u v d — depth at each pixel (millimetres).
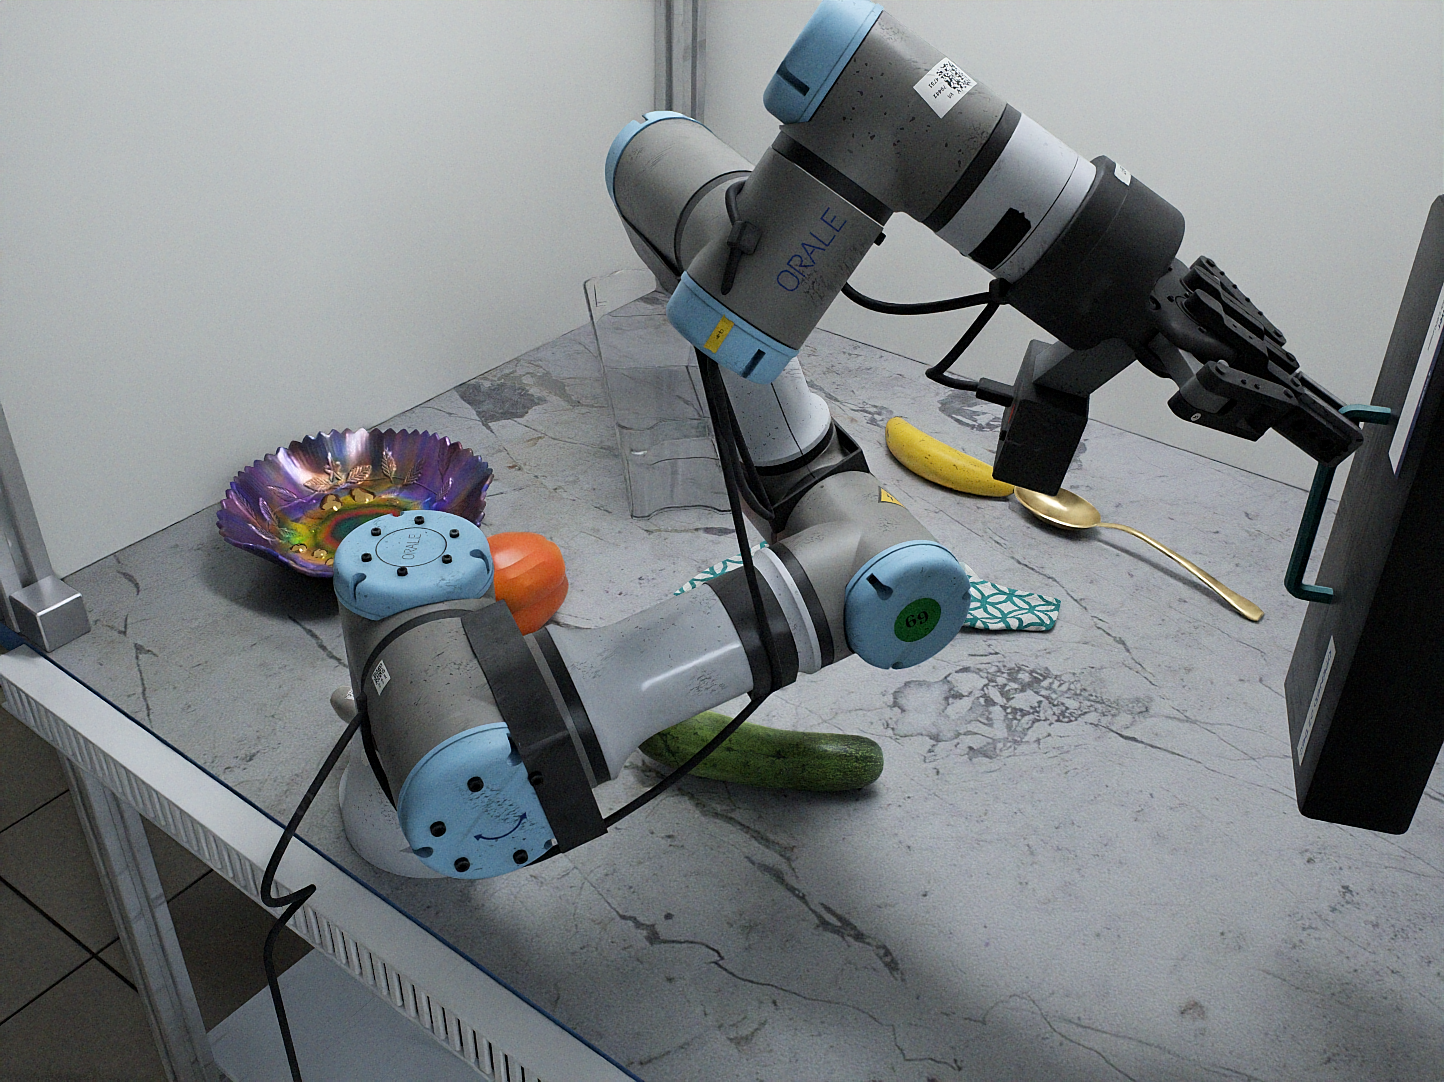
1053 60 1213
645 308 1543
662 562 1122
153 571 1091
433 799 644
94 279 1009
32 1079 1606
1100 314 578
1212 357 584
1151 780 923
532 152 1337
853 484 763
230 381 1142
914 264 1397
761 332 589
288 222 1132
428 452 1182
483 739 651
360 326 1237
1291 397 582
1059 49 1205
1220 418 575
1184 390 564
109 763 929
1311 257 1152
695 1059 732
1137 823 888
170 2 979
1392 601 586
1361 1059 744
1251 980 786
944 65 566
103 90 962
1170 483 1252
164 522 1140
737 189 591
